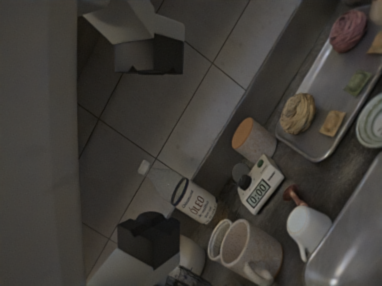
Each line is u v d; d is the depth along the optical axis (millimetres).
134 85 761
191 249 697
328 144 506
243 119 787
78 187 51
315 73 664
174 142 810
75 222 50
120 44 84
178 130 802
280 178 579
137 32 75
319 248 352
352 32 544
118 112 775
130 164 815
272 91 775
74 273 50
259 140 662
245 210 663
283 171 601
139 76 757
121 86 759
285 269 449
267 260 452
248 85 787
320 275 354
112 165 811
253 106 781
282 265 460
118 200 840
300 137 602
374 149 401
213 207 709
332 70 608
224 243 512
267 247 459
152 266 85
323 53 657
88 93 756
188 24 734
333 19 714
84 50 644
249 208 609
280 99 783
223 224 644
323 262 354
